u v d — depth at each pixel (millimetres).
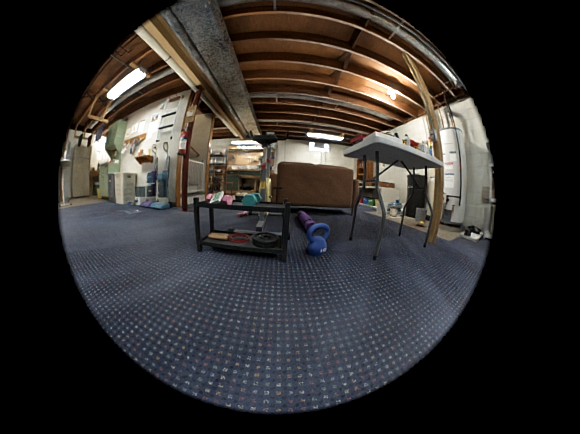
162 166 1879
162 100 1759
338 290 459
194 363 121
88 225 467
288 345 229
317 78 1697
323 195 1958
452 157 798
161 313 237
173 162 1872
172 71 1174
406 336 138
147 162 1875
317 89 2094
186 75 1258
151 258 513
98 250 322
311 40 896
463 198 688
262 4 456
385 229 1249
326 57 1281
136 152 1857
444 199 970
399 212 2162
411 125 1918
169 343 148
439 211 664
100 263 257
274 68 1673
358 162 4257
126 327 106
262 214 1236
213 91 1949
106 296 144
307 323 309
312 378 116
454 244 512
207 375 99
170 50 653
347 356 161
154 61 886
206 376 95
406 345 107
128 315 151
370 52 875
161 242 719
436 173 687
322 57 1282
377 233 1142
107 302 127
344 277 546
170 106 1777
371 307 324
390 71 1085
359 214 2143
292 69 1675
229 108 2427
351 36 753
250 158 4960
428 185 1621
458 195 756
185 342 175
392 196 2563
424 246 668
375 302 342
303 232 1234
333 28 716
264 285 508
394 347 125
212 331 246
